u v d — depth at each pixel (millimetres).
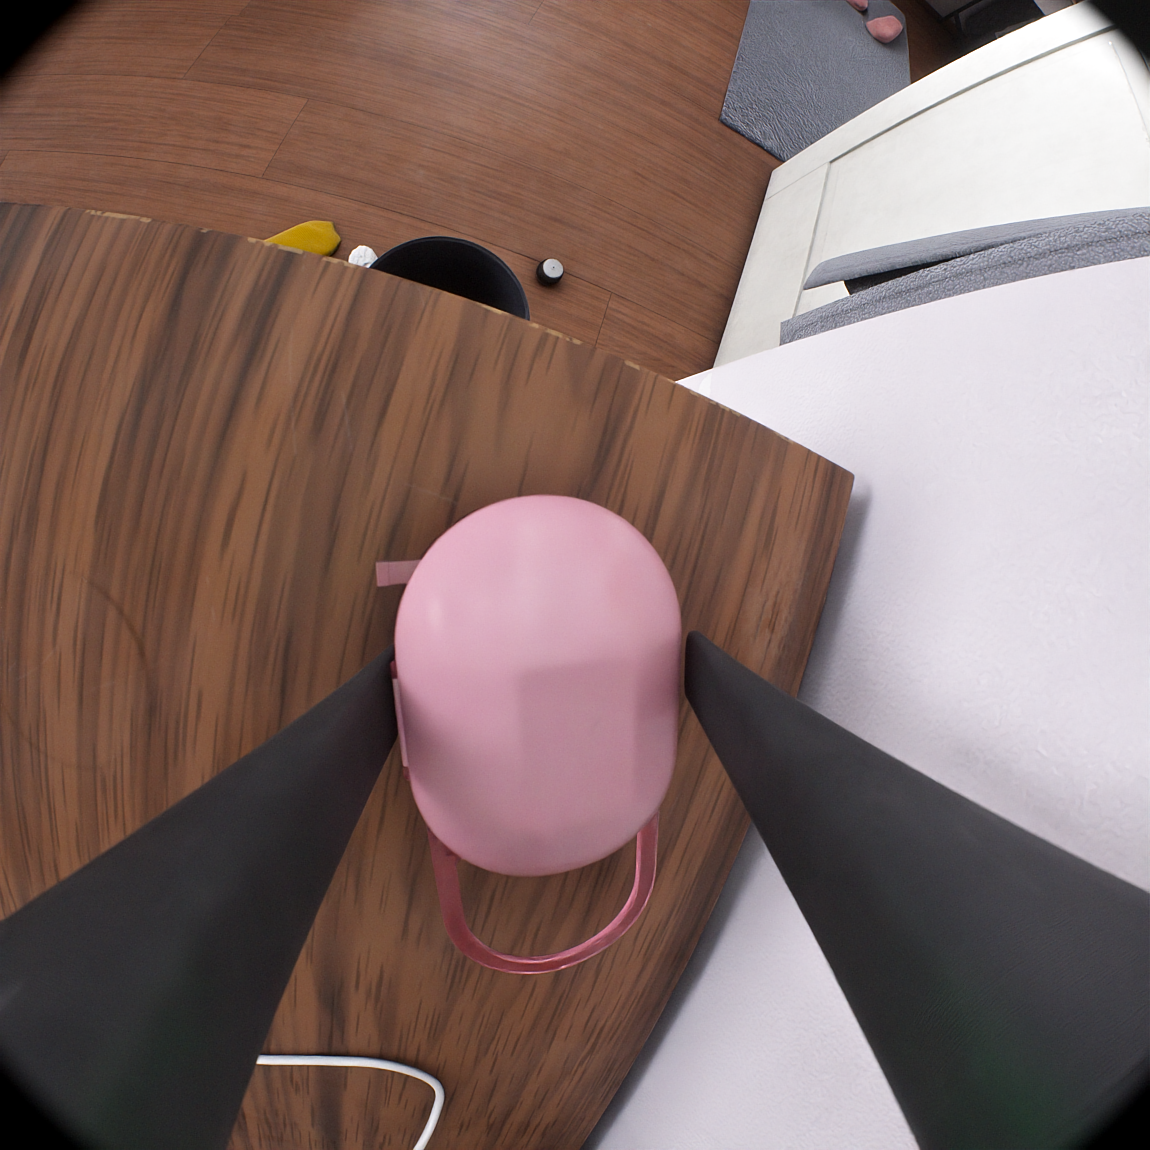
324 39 620
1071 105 310
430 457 127
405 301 119
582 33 787
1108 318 100
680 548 155
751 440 159
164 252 94
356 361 117
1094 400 106
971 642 137
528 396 133
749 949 178
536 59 770
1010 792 112
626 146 865
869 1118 100
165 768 111
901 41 1112
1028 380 128
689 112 898
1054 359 119
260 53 583
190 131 579
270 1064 124
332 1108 138
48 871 96
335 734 79
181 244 95
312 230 687
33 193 476
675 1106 171
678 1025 193
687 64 877
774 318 833
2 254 73
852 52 1034
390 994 141
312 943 130
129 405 98
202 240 97
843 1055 121
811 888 57
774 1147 121
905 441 175
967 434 150
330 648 124
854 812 54
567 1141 185
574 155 834
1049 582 116
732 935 188
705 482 155
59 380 88
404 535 127
